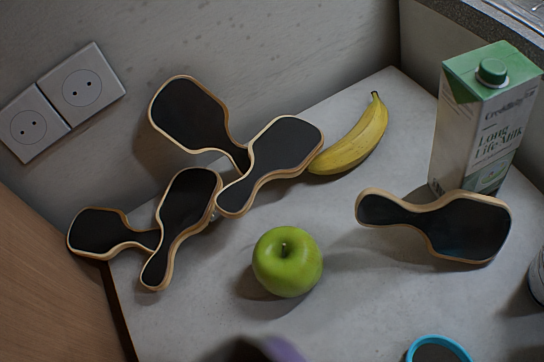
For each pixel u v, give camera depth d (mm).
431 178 418
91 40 352
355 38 534
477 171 341
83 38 345
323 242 432
